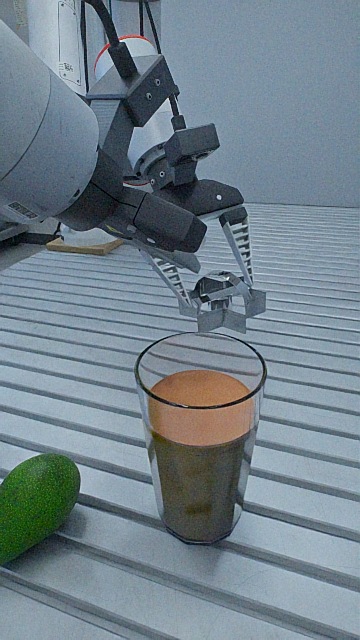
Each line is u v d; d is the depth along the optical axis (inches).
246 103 49.45
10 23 106.54
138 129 16.78
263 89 48.13
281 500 13.11
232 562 11.34
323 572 11.19
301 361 20.29
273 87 47.68
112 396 18.14
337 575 11.05
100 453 15.11
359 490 13.37
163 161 16.96
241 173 53.57
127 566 11.76
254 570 11.12
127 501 13.22
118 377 19.43
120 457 14.92
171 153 15.04
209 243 38.52
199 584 10.88
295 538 11.93
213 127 14.52
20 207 8.03
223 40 47.12
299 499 13.13
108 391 18.47
